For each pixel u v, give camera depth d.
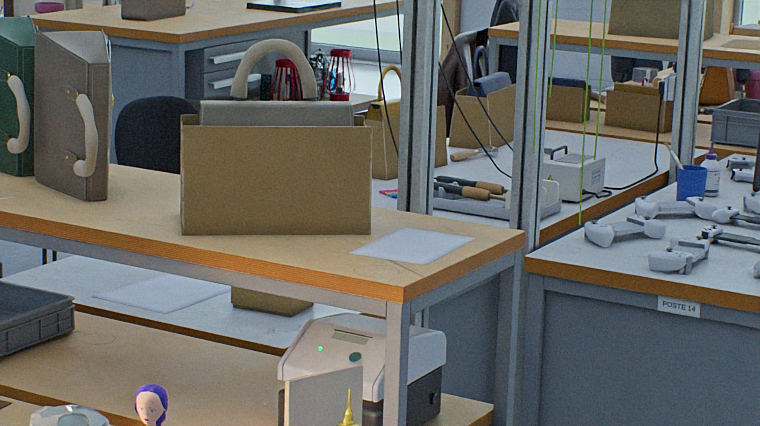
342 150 2.762
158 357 3.140
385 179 4.775
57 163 3.025
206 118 2.750
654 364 3.878
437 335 2.802
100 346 3.196
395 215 2.930
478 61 6.978
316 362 2.717
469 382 4.057
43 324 3.197
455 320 3.937
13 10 8.157
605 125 5.790
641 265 3.916
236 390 2.970
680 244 3.984
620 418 3.950
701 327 3.799
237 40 7.259
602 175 4.675
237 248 2.670
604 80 11.494
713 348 3.793
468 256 2.662
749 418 3.778
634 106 5.708
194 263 2.677
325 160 2.759
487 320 4.098
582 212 4.475
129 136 5.031
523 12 3.910
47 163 3.059
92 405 2.872
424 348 2.766
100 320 3.362
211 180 2.738
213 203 2.744
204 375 3.045
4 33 3.161
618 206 4.738
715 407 3.817
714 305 3.753
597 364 3.955
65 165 3.002
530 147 3.966
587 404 3.990
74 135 2.960
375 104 4.826
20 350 3.158
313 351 2.739
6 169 3.179
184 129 2.723
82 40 3.021
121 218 2.849
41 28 7.262
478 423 2.864
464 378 4.028
